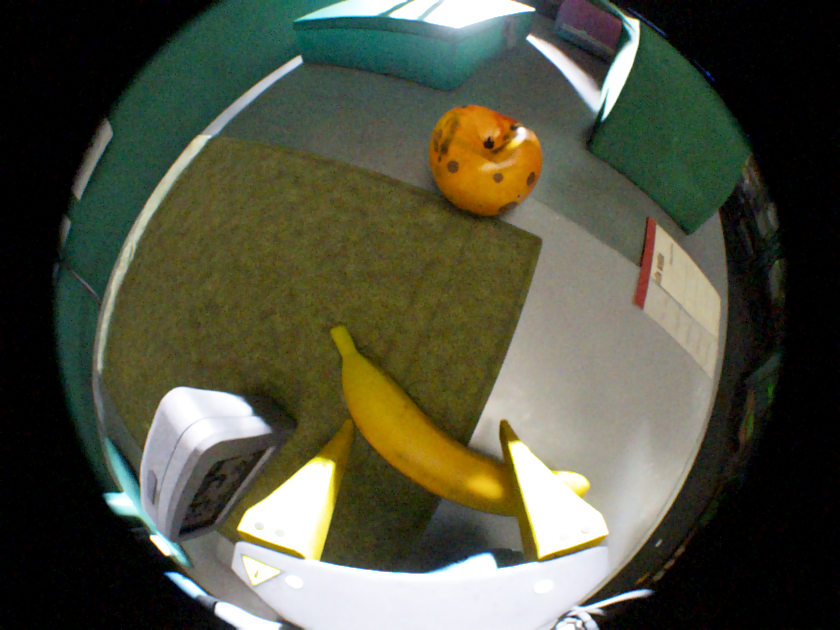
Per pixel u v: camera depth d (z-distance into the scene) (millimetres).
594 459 171
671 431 174
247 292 193
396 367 183
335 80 267
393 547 150
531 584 52
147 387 168
